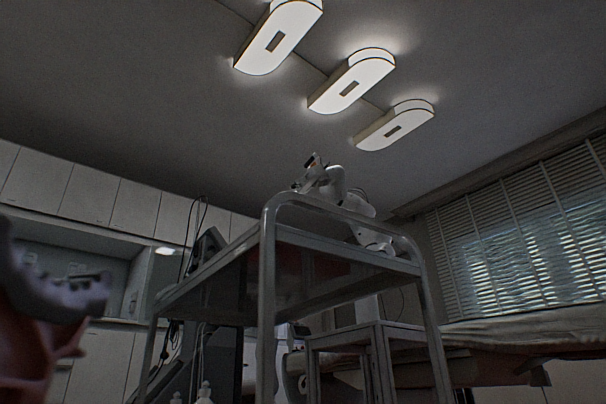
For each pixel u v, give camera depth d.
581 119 3.046
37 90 2.685
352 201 1.658
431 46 2.416
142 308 2.830
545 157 3.336
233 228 3.694
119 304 3.309
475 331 1.370
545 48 2.447
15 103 2.795
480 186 3.766
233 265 0.819
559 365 2.716
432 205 4.091
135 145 3.270
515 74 2.638
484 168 3.638
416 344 1.375
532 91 2.787
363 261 0.816
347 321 4.842
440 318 3.792
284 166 3.602
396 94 2.786
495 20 2.260
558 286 2.977
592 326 1.097
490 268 3.472
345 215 0.846
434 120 3.053
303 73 2.592
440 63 2.539
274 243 0.688
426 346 1.411
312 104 2.719
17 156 2.715
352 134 3.192
